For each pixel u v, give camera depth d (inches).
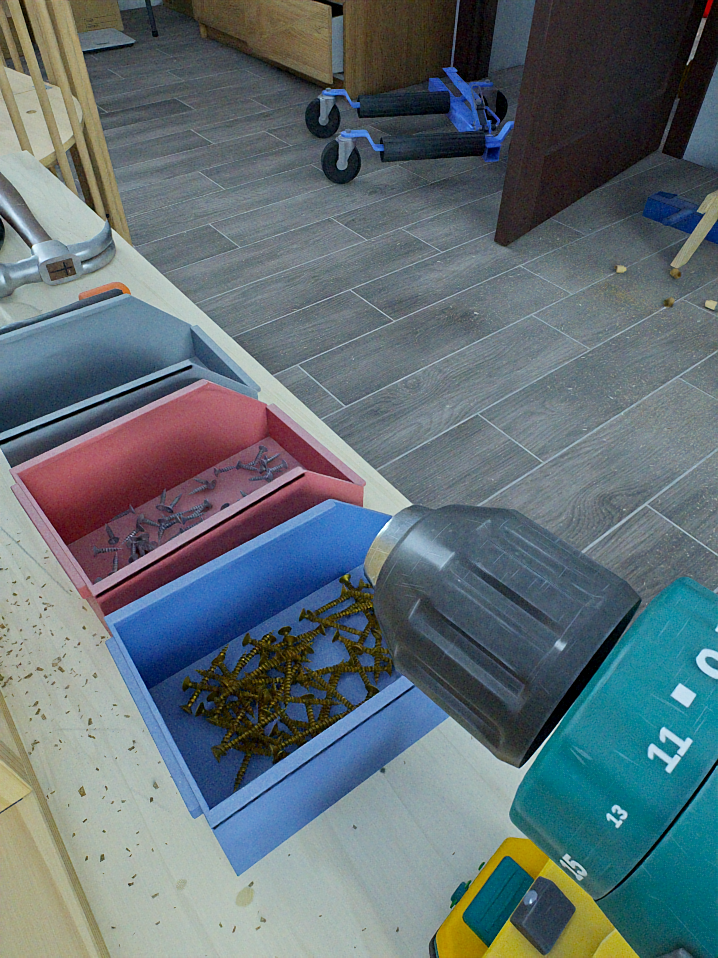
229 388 17.49
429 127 92.93
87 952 9.86
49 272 23.78
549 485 45.27
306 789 10.46
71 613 14.70
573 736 3.94
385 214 73.91
